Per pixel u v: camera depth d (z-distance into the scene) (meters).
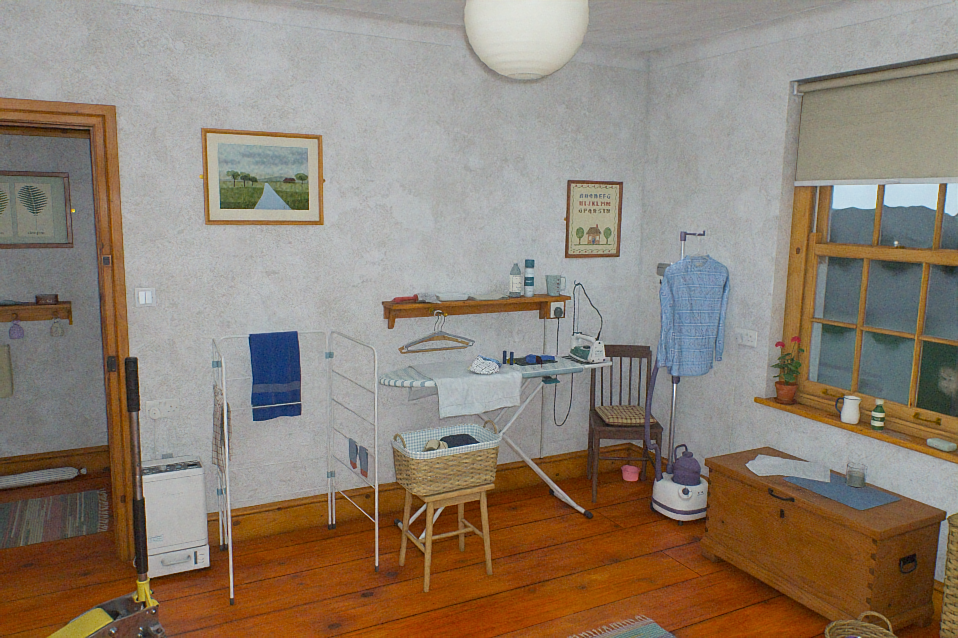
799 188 3.695
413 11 3.544
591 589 3.289
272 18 3.437
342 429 3.894
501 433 3.841
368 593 3.222
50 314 4.352
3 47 2.980
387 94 3.750
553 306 4.194
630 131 4.490
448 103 3.911
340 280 3.773
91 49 3.123
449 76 3.892
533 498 4.303
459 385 3.534
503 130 4.086
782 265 3.764
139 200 3.290
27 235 4.250
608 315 4.612
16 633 2.881
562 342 4.477
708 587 3.323
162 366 3.433
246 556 3.539
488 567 3.391
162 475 3.235
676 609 3.136
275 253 3.601
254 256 3.557
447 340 4.039
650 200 4.540
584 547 3.694
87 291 4.443
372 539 3.741
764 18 3.560
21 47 3.008
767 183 3.752
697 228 4.202
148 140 3.272
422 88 3.832
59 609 3.054
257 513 3.726
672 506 3.963
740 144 3.892
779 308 3.799
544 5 1.841
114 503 3.457
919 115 3.117
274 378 3.580
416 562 3.509
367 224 3.798
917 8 3.030
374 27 3.660
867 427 3.350
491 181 4.096
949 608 2.656
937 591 3.075
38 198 4.249
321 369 3.793
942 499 3.054
